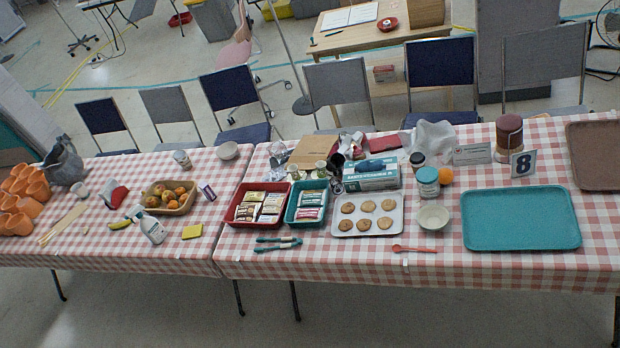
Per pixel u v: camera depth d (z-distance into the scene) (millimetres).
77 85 5795
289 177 2103
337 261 1698
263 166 2236
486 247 1529
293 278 1879
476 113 2408
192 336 2554
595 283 1421
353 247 1718
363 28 2878
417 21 2622
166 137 4167
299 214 1894
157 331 2659
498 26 2645
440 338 2097
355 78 2511
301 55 4410
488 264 1492
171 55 5471
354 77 2509
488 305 2131
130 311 2836
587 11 3427
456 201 1710
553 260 1430
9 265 2581
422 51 2381
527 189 1623
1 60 7677
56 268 2441
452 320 2137
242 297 2628
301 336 2334
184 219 2153
